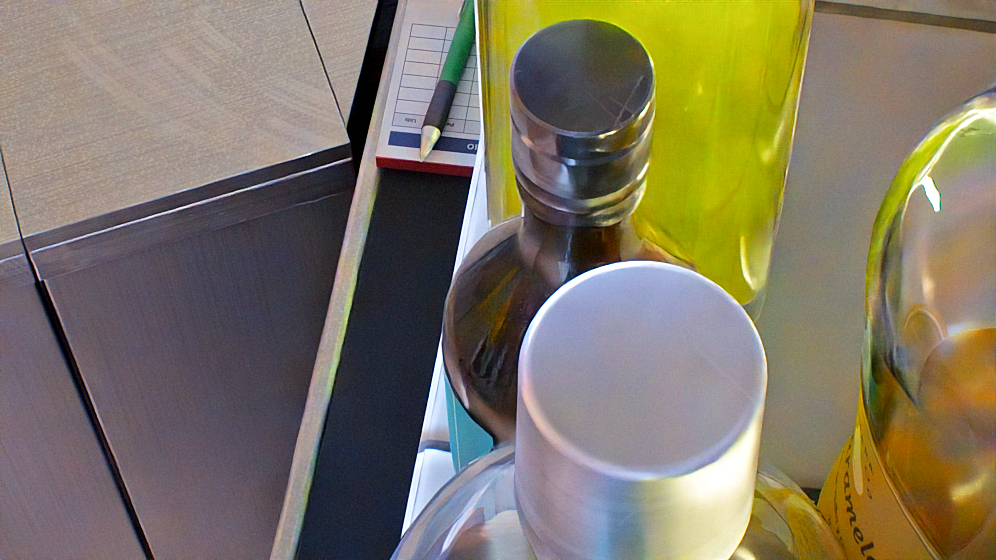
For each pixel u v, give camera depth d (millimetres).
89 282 1097
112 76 1090
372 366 974
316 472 947
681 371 290
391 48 1070
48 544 1319
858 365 532
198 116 1073
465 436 468
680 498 289
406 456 948
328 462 949
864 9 592
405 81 1049
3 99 1087
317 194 1087
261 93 1079
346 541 928
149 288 1119
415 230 1012
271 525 1391
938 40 585
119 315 1131
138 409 1217
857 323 539
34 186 1056
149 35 1103
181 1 1114
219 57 1093
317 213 1110
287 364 1227
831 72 581
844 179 562
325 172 1073
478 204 565
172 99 1080
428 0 1075
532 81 382
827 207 558
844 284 545
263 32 1100
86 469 1256
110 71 1092
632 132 380
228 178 1053
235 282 1139
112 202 1049
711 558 311
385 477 943
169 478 1296
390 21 2164
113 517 1316
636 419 287
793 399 528
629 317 295
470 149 1025
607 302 297
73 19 1112
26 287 1083
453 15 1069
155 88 1085
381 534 929
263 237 1112
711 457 284
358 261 1005
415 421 957
